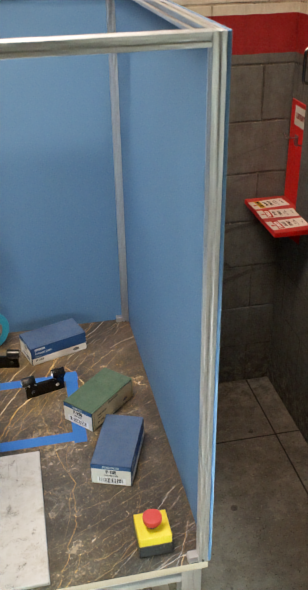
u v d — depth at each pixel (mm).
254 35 2268
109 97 1760
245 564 2186
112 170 1865
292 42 2307
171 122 1170
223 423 2794
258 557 2209
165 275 1401
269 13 2241
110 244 1981
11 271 1960
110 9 1636
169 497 1468
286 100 2410
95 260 1998
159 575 1313
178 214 1204
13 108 1724
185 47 805
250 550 2234
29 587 1270
